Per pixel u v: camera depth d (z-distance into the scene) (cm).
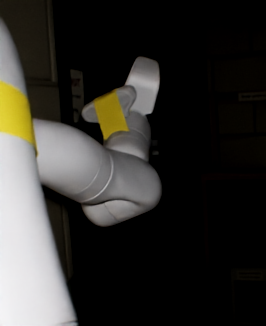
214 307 271.0
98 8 143.2
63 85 104.3
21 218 27.0
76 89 132.7
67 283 106.4
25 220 27.1
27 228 27.0
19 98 31.3
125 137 66.2
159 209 192.7
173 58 197.1
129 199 54.4
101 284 140.9
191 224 220.0
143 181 56.2
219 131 265.3
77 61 133.7
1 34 32.3
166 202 192.9
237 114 260.7
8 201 26.8
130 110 75.5
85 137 47.6
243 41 254.4
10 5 87.2
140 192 55.4
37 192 29.7
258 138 258.4
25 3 92.1
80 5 131.5
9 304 24.2
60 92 104.8
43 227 28.5
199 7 250.7
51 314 25.4
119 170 52.7
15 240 26.0
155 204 58.5
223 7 255.6
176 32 203.5
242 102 258.9
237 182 265.5
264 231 263.5
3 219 26.1
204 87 256.3
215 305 274.0
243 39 254.3
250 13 251.2
